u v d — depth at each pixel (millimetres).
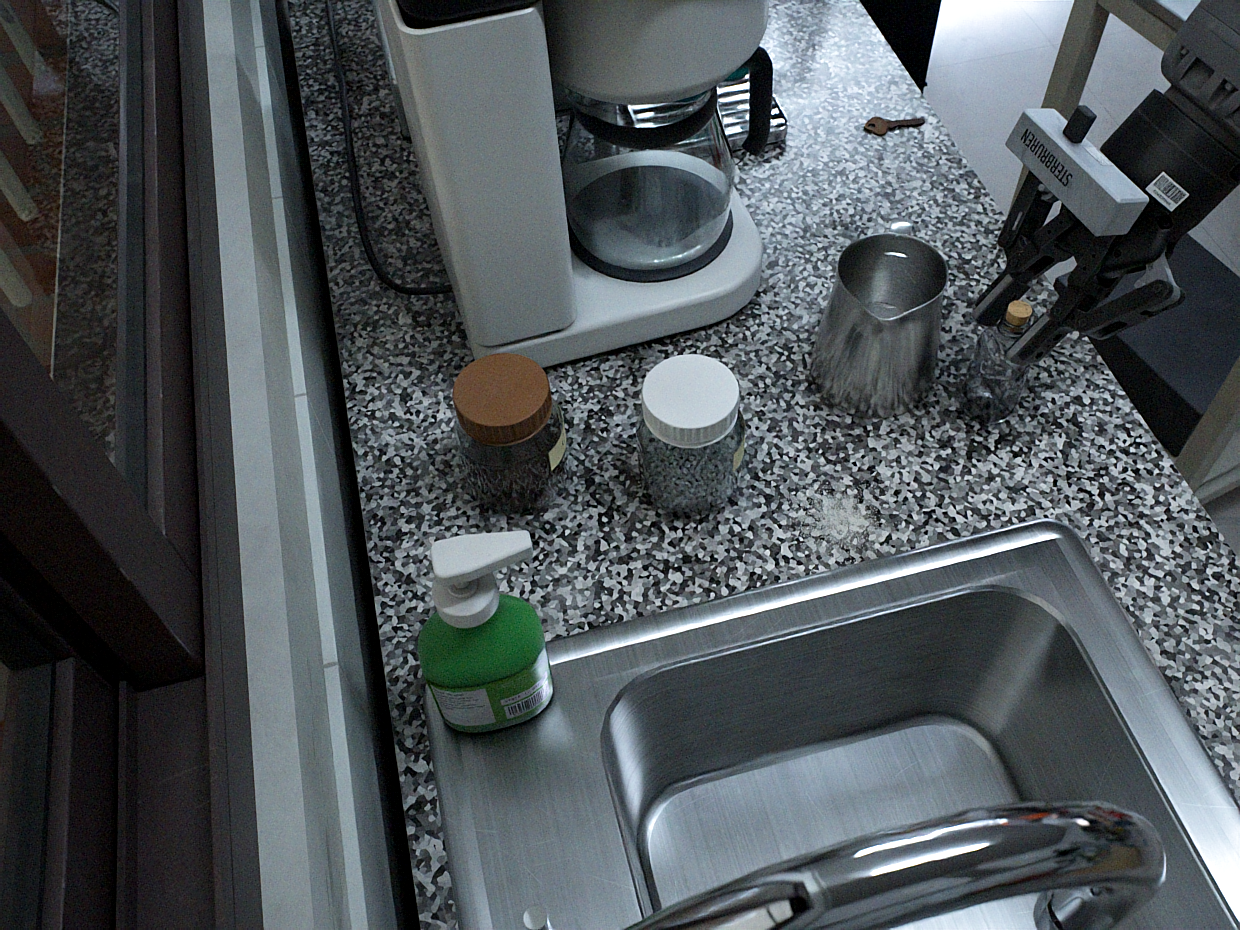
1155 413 1609
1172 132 638
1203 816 632
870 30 1083
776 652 715
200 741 474
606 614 718
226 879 433
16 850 400
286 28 1281
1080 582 721
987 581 723
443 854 632
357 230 935
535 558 744
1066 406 808
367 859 571
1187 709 672
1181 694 677
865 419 806
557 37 671
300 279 832
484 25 602
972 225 921
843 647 734
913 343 753
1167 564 730
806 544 745
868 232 919
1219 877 613
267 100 911
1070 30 1373
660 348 851
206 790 461
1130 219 620
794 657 727
